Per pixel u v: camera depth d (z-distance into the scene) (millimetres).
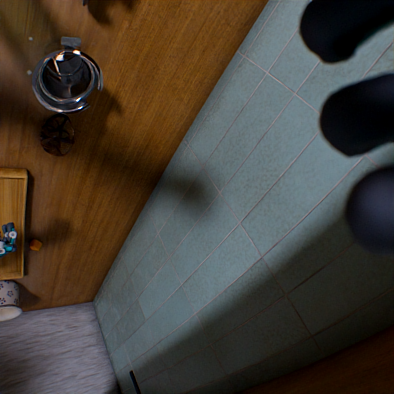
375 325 247
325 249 301
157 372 584
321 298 300
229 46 409
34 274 648
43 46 289
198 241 484
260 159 383
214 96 463
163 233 573
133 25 321
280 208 355
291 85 342
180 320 518
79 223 581
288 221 344
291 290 334
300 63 330
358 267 268
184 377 502
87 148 443
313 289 309
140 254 651
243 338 391
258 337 369
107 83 371
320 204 309
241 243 406
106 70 354
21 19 258
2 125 337
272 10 362
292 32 337
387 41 244
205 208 472
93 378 753
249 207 396
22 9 252
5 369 651
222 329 427
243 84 410
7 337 707
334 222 294
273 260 359
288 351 328
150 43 352
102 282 856
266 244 370
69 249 636
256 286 379
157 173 575
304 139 328
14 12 251
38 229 532
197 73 426
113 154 480
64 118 380
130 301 693
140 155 513
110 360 820
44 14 264
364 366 180
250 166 397
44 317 812
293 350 322
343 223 286
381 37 248
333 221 295
